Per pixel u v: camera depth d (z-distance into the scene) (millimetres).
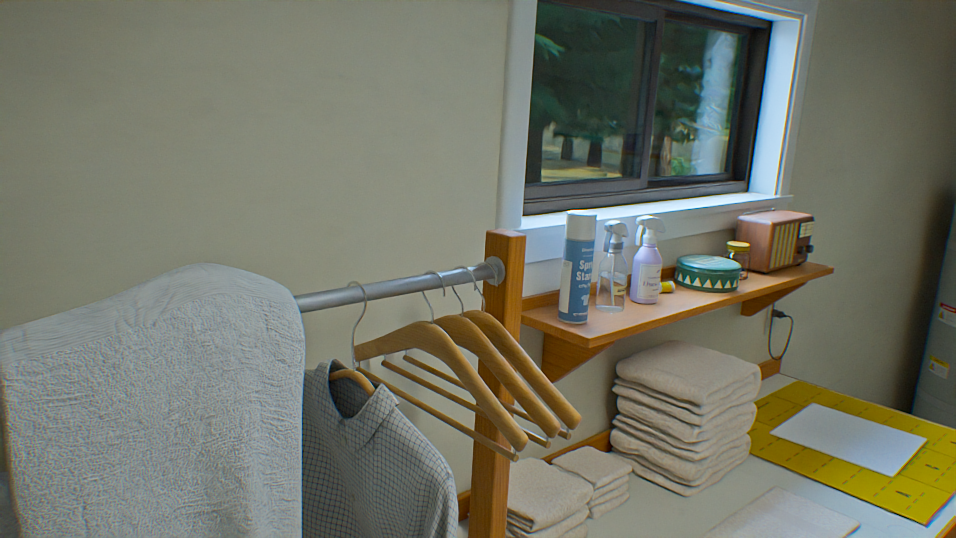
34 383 747
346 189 1297
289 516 962
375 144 1319
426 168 1409
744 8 2072
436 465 943
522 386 1114
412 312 1462
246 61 1127
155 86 1046
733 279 1926
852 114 2700
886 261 3291
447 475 940
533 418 1103
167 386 823
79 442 774
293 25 1166
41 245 991
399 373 1335
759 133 2424
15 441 740
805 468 1980
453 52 1393
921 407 3564
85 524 789
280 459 942
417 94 1358
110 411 787
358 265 1350
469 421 1644
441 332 1138
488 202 1540
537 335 1742
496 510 1323
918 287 3697
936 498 1864
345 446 1092
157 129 1060
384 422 1010
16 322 990
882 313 3406
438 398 1563
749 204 2262
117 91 1014
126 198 1052
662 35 1992
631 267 1946
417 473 959
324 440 1187
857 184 2874
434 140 1407
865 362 3391
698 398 1751
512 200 1566
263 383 905
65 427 764
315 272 1291
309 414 1194
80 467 778
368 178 1324
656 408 1846
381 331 1419
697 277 1923
